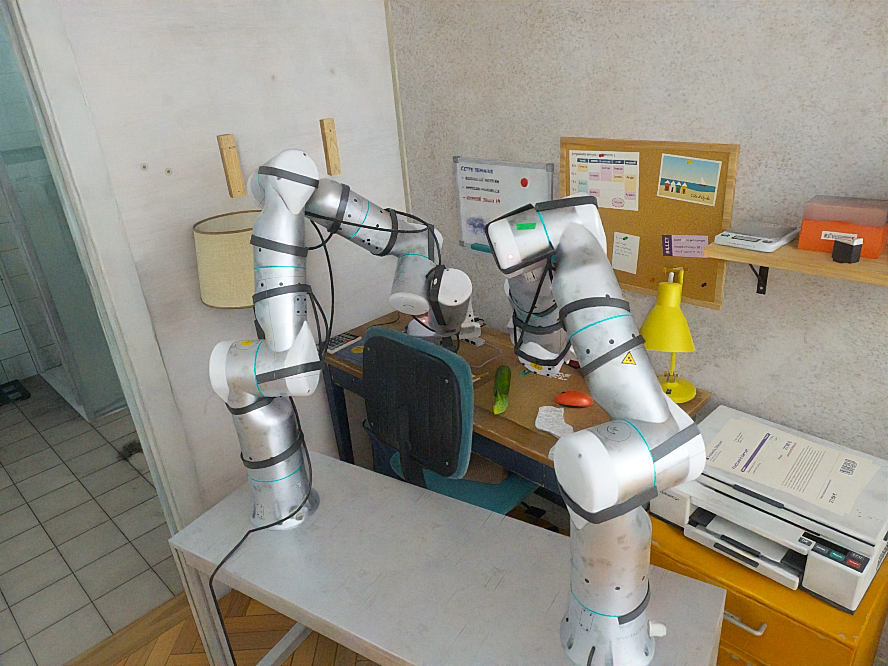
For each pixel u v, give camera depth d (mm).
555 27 1644
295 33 1835
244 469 2069
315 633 1957
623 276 1745
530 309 1208
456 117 1988
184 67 1640
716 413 1565
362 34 1994
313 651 1899
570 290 998
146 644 1965
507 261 1053
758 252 1293
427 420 1591
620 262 1736
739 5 1331
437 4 1887
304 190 1288
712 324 1624
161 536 2408
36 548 2397
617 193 1669
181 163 1693
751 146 1411
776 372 1549
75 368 3122
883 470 1326
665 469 907
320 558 1319
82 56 1474
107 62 1513
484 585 1221
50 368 3848
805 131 1326
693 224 1554
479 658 1077
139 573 2239
